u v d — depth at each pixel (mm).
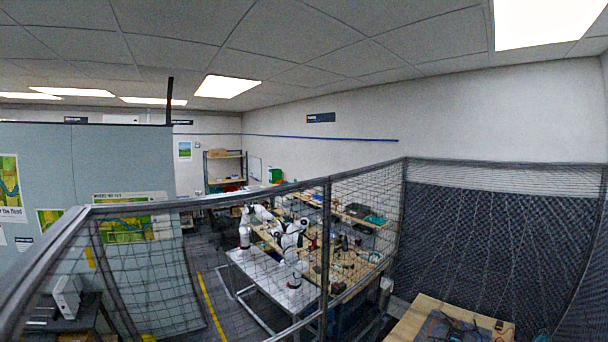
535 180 864
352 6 687
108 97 2135
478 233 1131
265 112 4068
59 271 614
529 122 931
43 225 620
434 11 645
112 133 1145
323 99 2700
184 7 612
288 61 1344
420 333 871
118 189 1142
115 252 1023
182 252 1434
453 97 1418
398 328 995
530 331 512
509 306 746
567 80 689
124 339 790
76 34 542
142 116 3532
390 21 775
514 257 852
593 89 533
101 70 1076
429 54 1102
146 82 1603
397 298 1606
